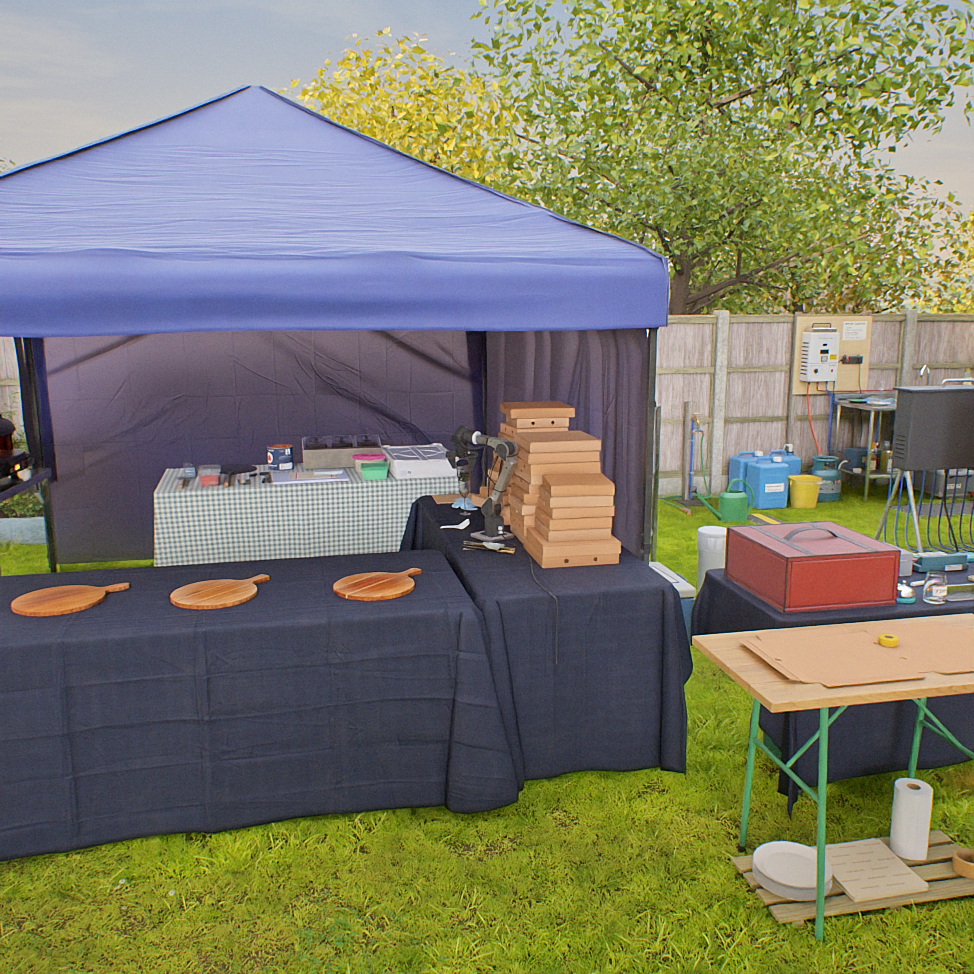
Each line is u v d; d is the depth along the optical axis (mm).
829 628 2864
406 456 5664
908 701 3167
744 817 2954
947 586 3213
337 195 3796
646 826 3114
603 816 3168
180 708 2974
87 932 2622
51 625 2989
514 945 2519
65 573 3569
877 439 8610
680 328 8196
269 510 5281
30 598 3213
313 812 3131
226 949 2548
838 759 3118
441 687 3145
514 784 3170
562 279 3445
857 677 2503
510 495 4169
